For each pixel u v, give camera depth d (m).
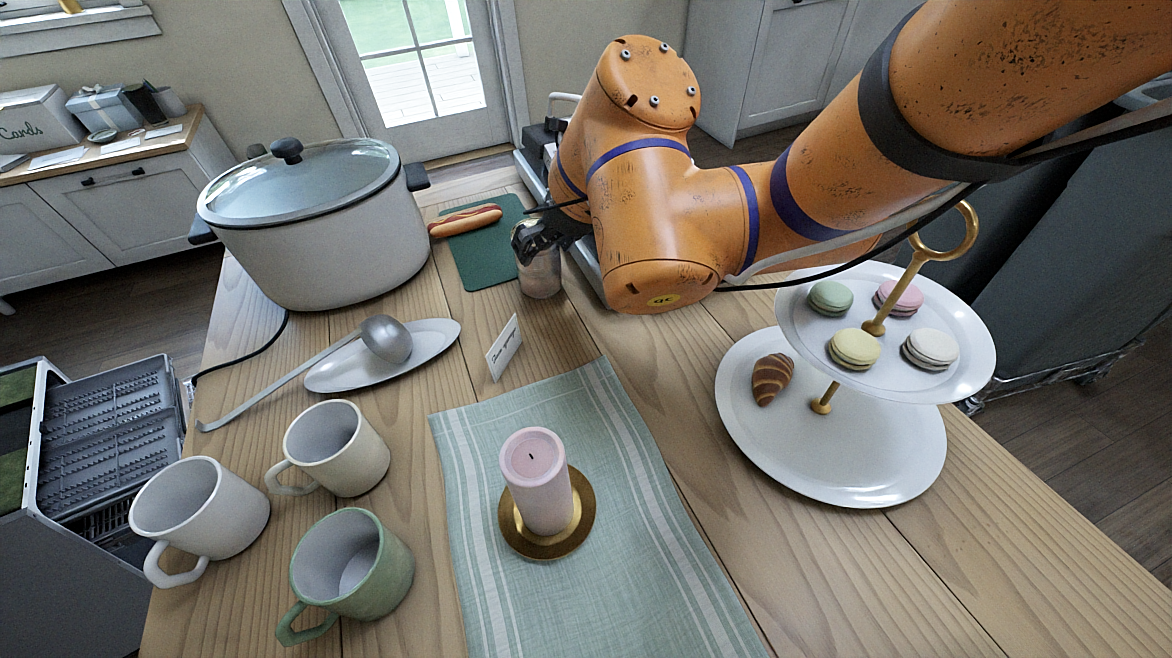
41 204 1.679
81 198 1.718
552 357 0.652
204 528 0.437
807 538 0.471
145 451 0.901
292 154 0.632
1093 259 0.969
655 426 0.568
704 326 0.677
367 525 0.450
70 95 1.826
